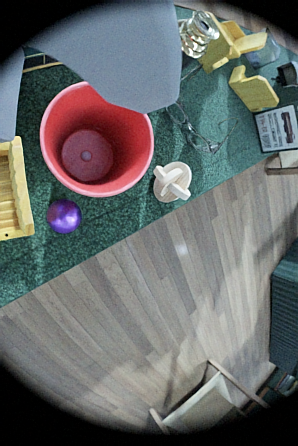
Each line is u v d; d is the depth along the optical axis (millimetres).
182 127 306
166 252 1031
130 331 960
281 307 1854
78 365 803
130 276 923
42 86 183
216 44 248
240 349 1793
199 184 342
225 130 367
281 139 391
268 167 1565
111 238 261
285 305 1800
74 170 216
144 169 173
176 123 298
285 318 1863
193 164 328
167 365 1168
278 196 1740
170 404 1280
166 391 1215
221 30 219
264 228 1634
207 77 325
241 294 1561
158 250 999
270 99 331
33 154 193
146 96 55
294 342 1867
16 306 632
